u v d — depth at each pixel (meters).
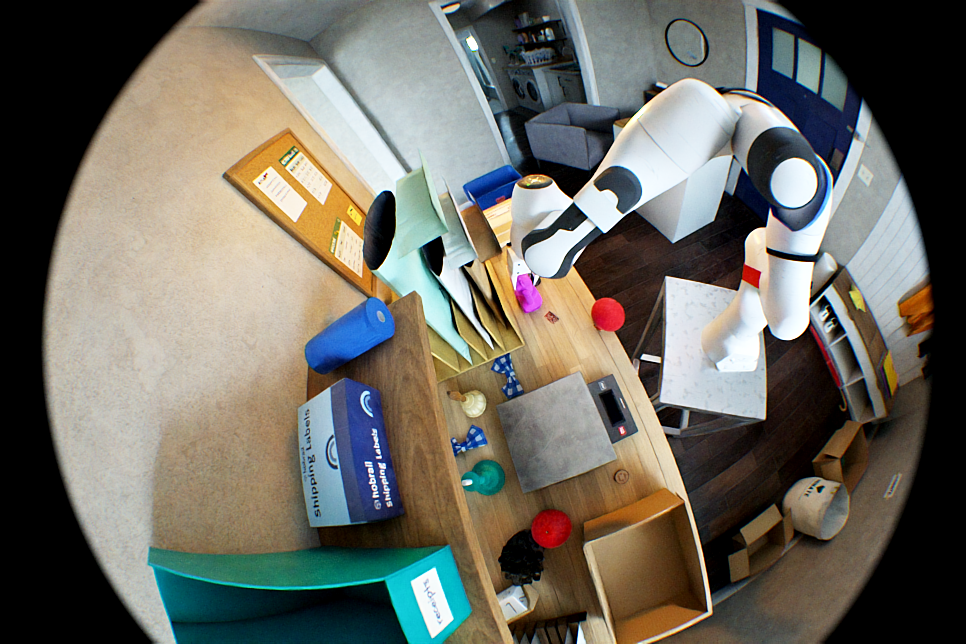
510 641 0.156
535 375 0.720
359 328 0.317
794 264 0.190
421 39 0.961
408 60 1.105
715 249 1.451
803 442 0.702
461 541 0.219
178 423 0.145
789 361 0.937
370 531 0.255
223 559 0.096
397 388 0.324
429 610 0.139
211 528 0.126
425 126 1.691
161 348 0.142
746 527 0.660
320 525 0.211
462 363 0.812
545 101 2.871
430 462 0.268
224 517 0.153
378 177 1.978
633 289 1.616
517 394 0.711
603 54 1.188
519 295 0.771
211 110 0.167
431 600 0.149
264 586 0.075
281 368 0.364
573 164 1.907
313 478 0.240
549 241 0.373
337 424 0.255
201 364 0.208
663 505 0.381
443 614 0.147
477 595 0.186
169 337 0.158
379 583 0.217
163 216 0.134
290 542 0.225
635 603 0.356
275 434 0.301
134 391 0.087
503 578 0.511
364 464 0.239
